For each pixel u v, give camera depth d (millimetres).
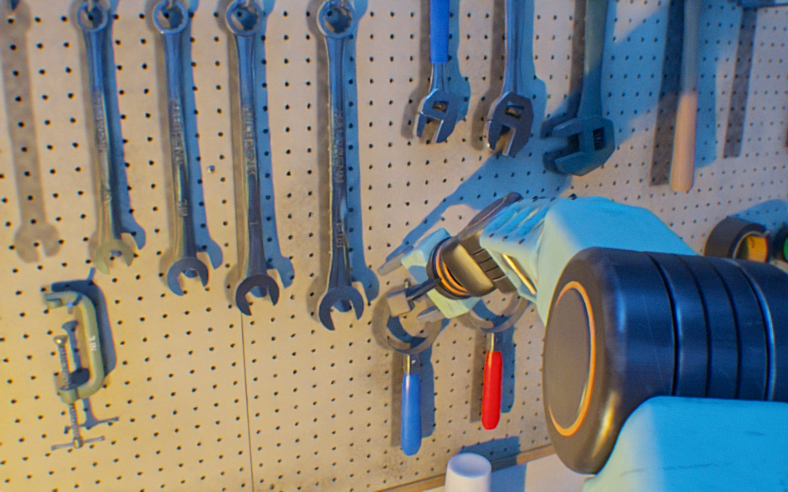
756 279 314
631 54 994
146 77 745
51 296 751
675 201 1115
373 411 996
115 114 743
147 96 751
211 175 806
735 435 278
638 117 1033
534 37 922
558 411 338
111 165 735
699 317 295
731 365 290
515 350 1068
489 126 899
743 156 1151
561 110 974
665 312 295
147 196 783
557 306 356
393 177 900
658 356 288
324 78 825
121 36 722
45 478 828
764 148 1167
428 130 900
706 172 1125
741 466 271
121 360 826
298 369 927
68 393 774
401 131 886
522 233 542
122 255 791
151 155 772
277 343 903
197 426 897
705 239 1170
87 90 724
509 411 1101
